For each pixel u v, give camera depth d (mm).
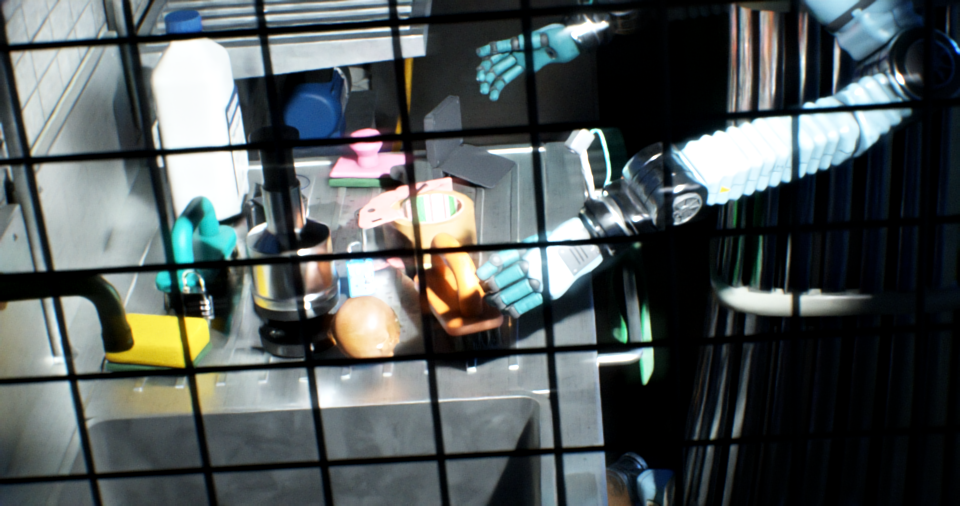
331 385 2026
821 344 2429
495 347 2072
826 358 2438
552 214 2352
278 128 740
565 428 1905
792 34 718
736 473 2541
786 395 2470
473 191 2441
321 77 3715
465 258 2045
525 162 2510
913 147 2293
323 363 792
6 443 1919
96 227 2328
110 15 2529
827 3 2021
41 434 1974
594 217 1891
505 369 2027
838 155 1982
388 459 814
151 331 2075
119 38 728
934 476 2512
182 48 2332
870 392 2454
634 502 2908
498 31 4219
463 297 2037
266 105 3816
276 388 2029
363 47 2543
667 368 3666
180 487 2028
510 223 2345
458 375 2024
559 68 4257
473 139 4340
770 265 2390
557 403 795
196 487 2027
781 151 1929
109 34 2482
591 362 2018
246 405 2002
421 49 2543
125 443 2006
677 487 813
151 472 819
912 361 2429
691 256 4081
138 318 2105
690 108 4547
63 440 1960
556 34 2578
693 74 4483
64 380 798
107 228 2382
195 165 2370
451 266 2047
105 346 1625
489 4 4191
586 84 4273
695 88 4500
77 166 2257
